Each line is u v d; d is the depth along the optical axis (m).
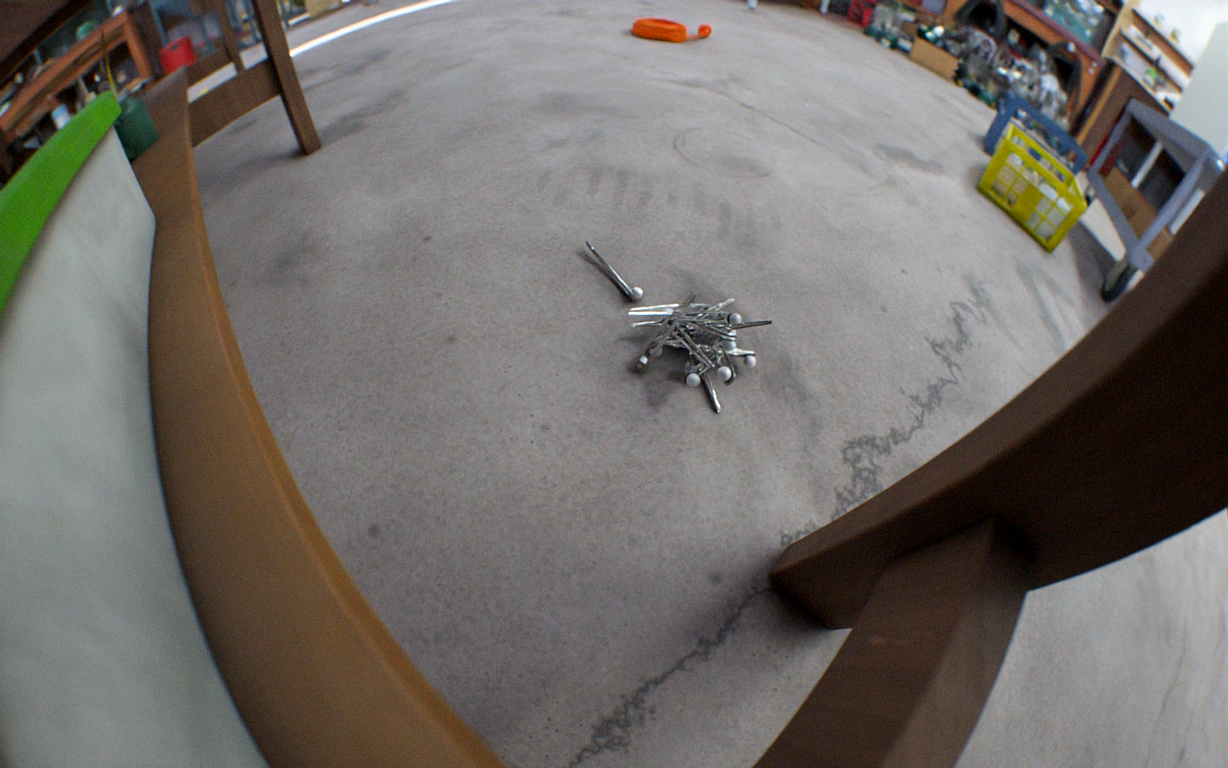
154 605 0.067
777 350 0.493
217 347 0.138
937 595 0.145
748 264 0.565
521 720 0.293
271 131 0.810
